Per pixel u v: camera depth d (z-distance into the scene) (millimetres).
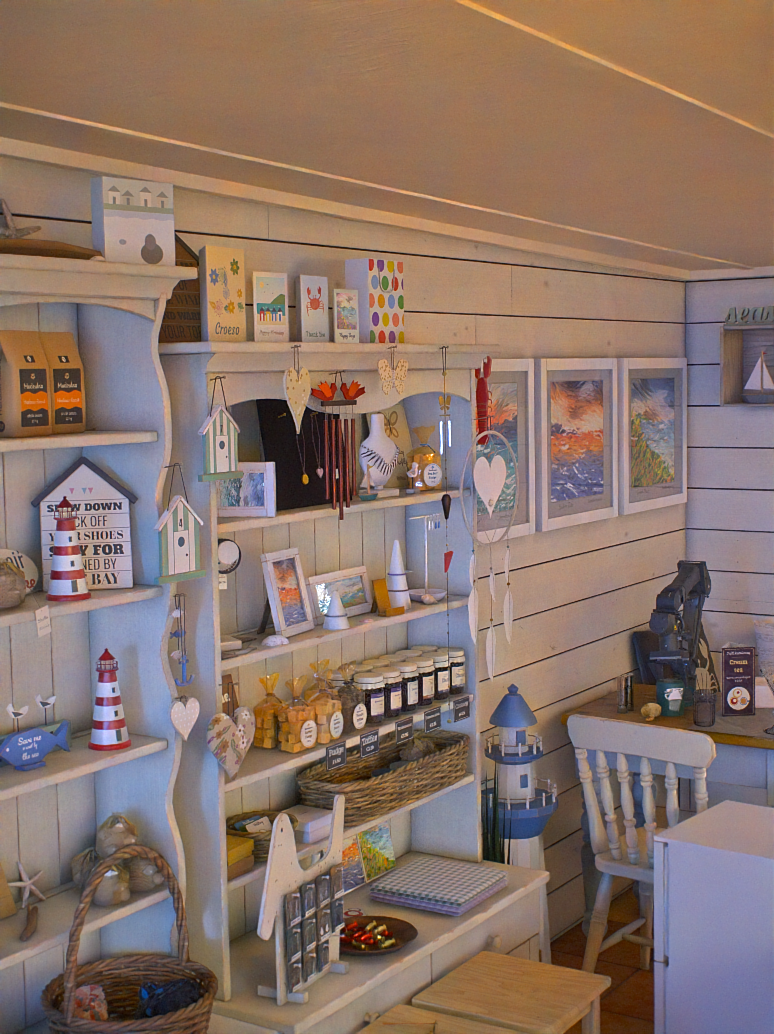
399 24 2024
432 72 2310
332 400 3377
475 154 3046
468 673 3994
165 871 2936
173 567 2934
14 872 2944
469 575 3967
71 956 2735
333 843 3318
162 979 3011
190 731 3154
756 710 4715
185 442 3096
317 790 3564
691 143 2927
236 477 3096
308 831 3421
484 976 3477
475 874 3803
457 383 3866
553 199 3695
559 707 4886
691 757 4056
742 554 5588
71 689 3055
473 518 3948
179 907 2974
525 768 4289
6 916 2859
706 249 4843
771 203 3775
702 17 1992
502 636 4559
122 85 2396
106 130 2739
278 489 3375
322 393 3342
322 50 2168
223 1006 3149
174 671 3164
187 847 3185
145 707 3025
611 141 2904
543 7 1940
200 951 3190
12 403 2712
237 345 3049
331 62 2242
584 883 4779
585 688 5039
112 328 2989
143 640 3013
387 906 3714
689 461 5671
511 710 4273
